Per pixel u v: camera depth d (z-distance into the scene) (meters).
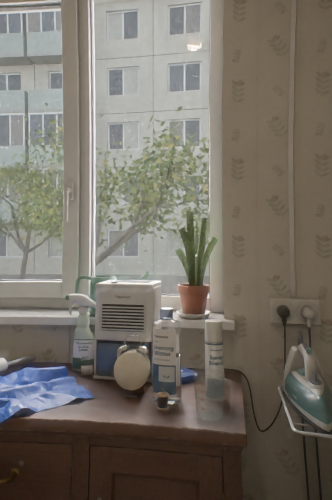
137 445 1.020
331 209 1.395
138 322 1.283
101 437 1.031
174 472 1.003
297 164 1.420
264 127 1.445
